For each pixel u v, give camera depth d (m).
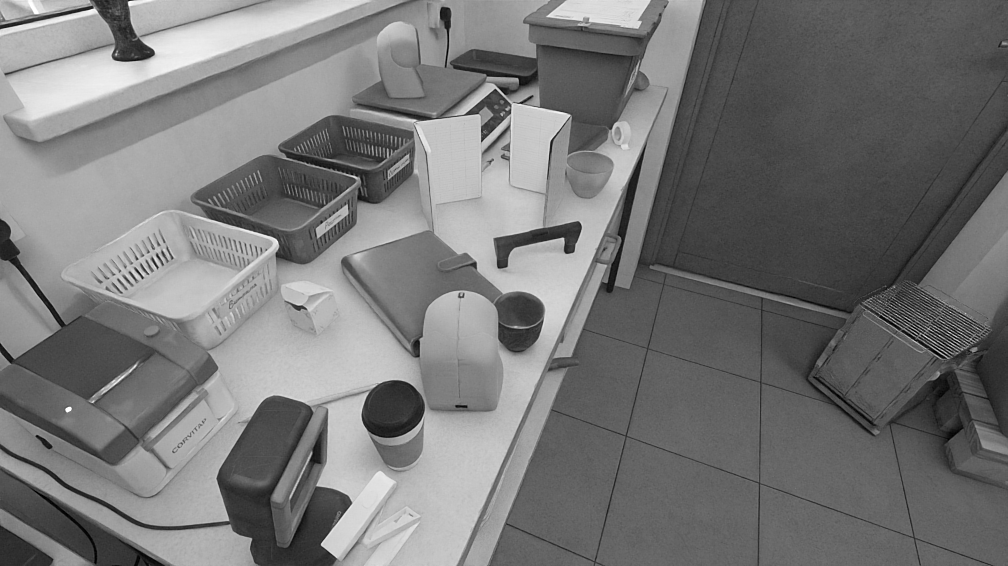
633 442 1.541
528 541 1.313
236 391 0.644
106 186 0.754
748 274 2.059
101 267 0.725
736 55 1.593
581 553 1.293
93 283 0.719
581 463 1.484
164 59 0.790
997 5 1.297
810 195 1.772
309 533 0.494
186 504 0.533
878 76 1.486
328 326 0.736
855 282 1.905
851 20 1.430
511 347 0.679
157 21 0.898
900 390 1.469
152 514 0.524
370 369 0.676
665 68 1.508
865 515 1.383
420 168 0.882
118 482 0.532
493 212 0.979
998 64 1.366
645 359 1.797
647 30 1.098
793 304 2.035
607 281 2.108
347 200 0.873
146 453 0.512
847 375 1.608
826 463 1.500
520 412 0.629
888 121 1.545
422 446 0.560
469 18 1.644
